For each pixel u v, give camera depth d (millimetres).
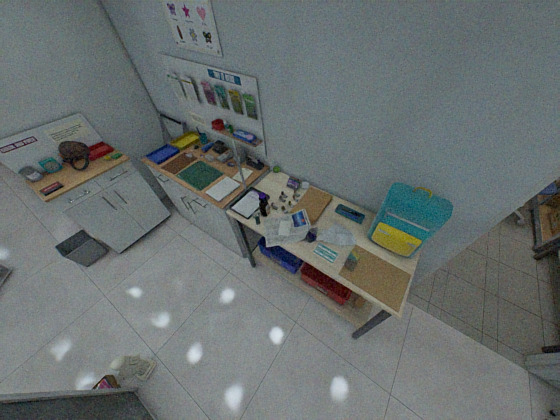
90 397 1148
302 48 979
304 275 1693
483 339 1678
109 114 1911
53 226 2450
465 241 1149
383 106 942
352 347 1648
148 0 1323
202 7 1130
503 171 848
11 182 2953
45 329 1762
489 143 815
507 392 1476
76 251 1959
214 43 1235
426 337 1688
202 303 1874
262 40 1065
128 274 2059
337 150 1238
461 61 716
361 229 1305
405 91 859
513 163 814
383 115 967
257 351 1638
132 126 2099
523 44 624
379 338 1686
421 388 1490
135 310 1844
